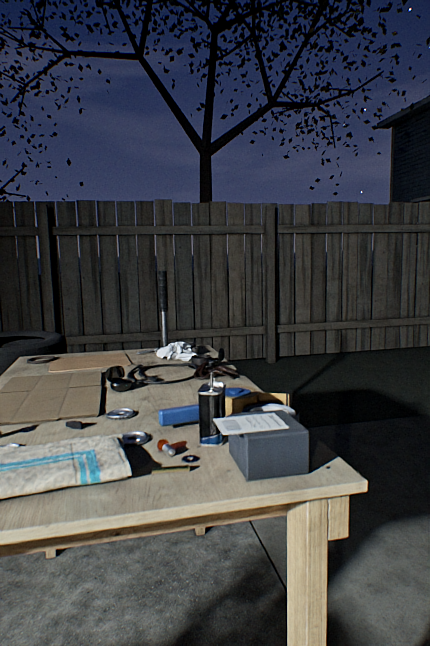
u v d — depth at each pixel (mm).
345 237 5366
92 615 1493
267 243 5028
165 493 698
